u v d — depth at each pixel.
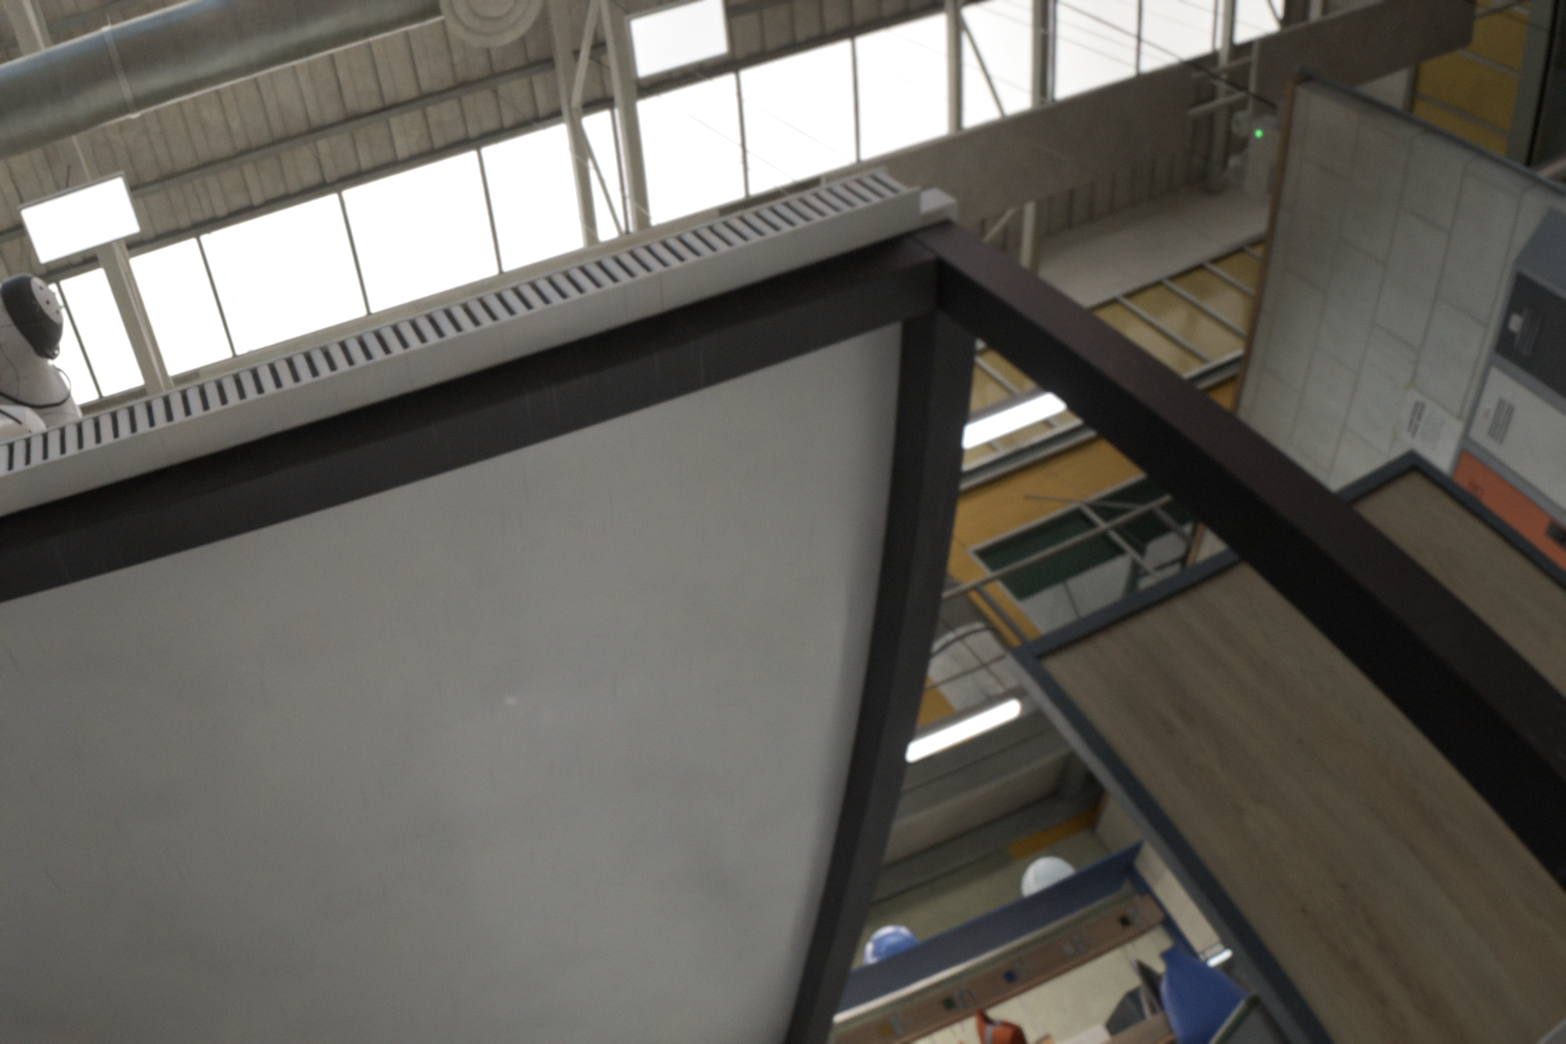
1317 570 0.356
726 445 0.772
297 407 0.735
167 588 0.833
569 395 0.701
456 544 0.815
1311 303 2.739
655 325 0.707
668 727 0.923
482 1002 1.150
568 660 0.877
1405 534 1.393
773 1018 1.230
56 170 8.674
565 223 8.776
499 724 0.913
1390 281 2.346
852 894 1.017
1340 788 1.169
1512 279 1.631
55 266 9.080
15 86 5.341
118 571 0.825
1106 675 1.577
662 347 0.685
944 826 4.903
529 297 0.717
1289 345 2.891
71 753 0.923
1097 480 6.389
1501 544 1.237
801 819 1.006
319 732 0.913
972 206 5.442
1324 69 4.793
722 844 1.019
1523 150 5.208
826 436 0.768
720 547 0.820
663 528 0.810
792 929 1.116
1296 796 1.210
